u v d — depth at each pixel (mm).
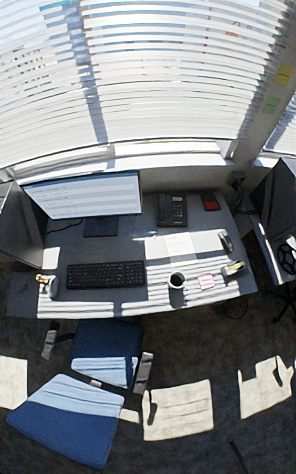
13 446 633
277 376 988
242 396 944
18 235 621
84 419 414
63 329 1248
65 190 588
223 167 859
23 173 751
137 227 905
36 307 688
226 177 943
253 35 260
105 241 865
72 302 710
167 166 761
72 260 813
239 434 770
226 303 1356
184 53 332
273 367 1035
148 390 1021
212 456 690
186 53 332
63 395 507
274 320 1211
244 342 1179
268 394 919
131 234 885
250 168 873
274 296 1358
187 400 969
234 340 1195
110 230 884
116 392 1008
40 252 792
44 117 448
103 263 787
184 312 1337
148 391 1017
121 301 719
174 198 917
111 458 700
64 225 917
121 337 865
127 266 776
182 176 908
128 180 573
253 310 1311
